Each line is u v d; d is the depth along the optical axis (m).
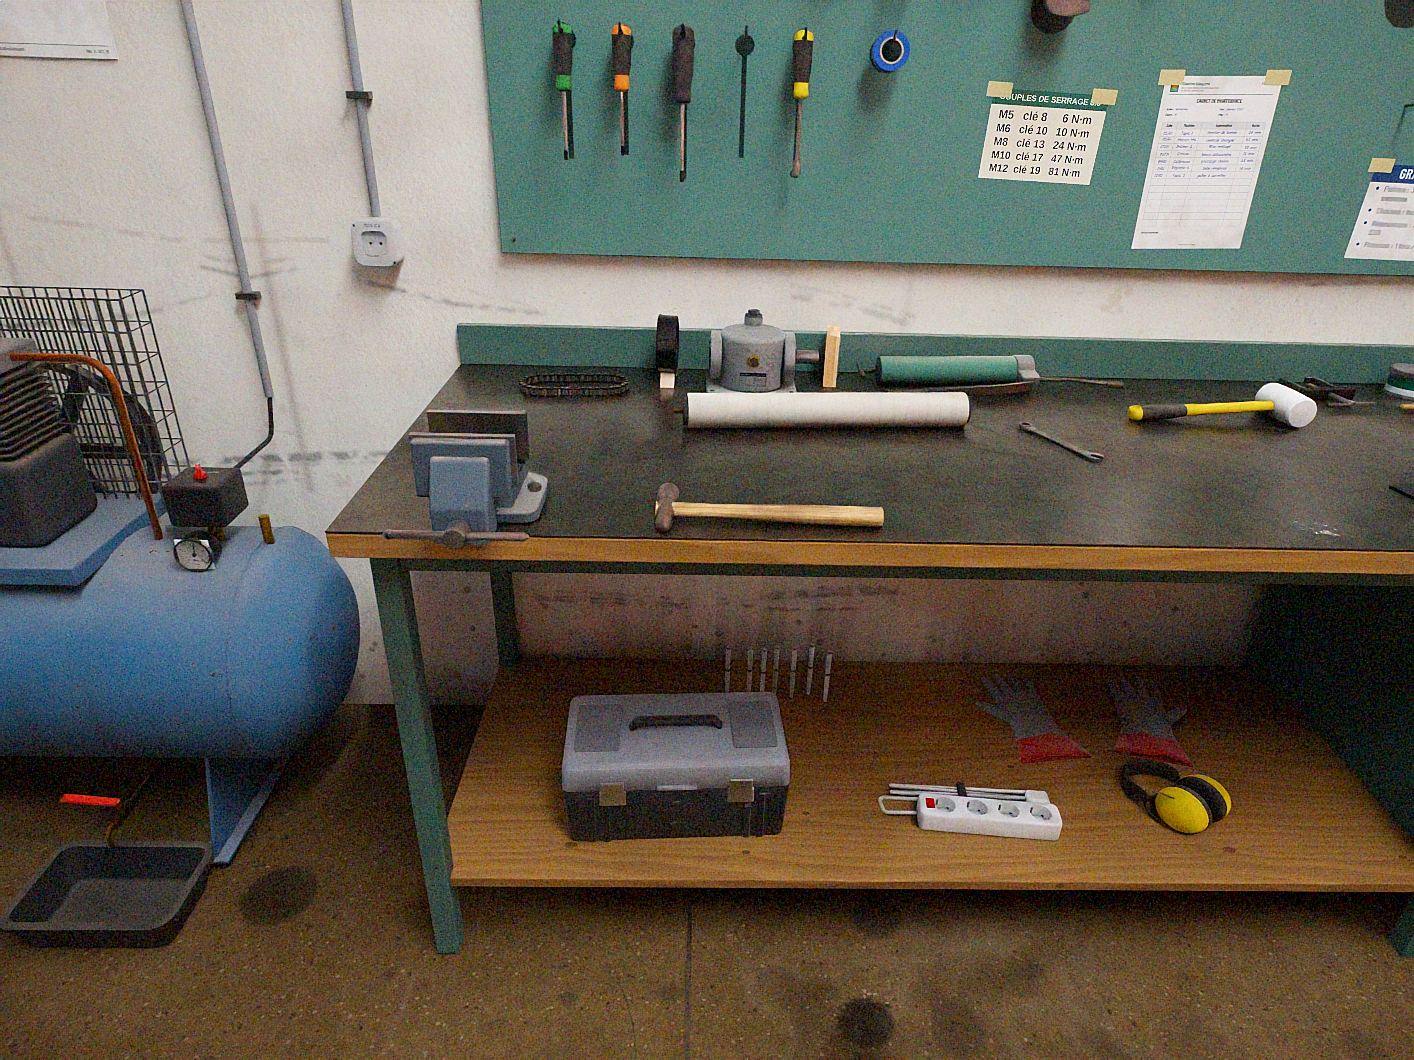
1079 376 1.851
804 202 1.688
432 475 1.061
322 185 1.681
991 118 1.627
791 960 1.625
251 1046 1.457
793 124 1.627
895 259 1.739
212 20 1.557
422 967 1.592
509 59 1.572
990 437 1.535
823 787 1.764
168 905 1.687
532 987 1.563
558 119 1.616
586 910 1.708
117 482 1.827
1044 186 1.682
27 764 2.012
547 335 1.794
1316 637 1.964
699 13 1.545
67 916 1.660
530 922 1.681
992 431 1.561
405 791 1.970
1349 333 1.843
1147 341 1.820
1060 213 1.705
